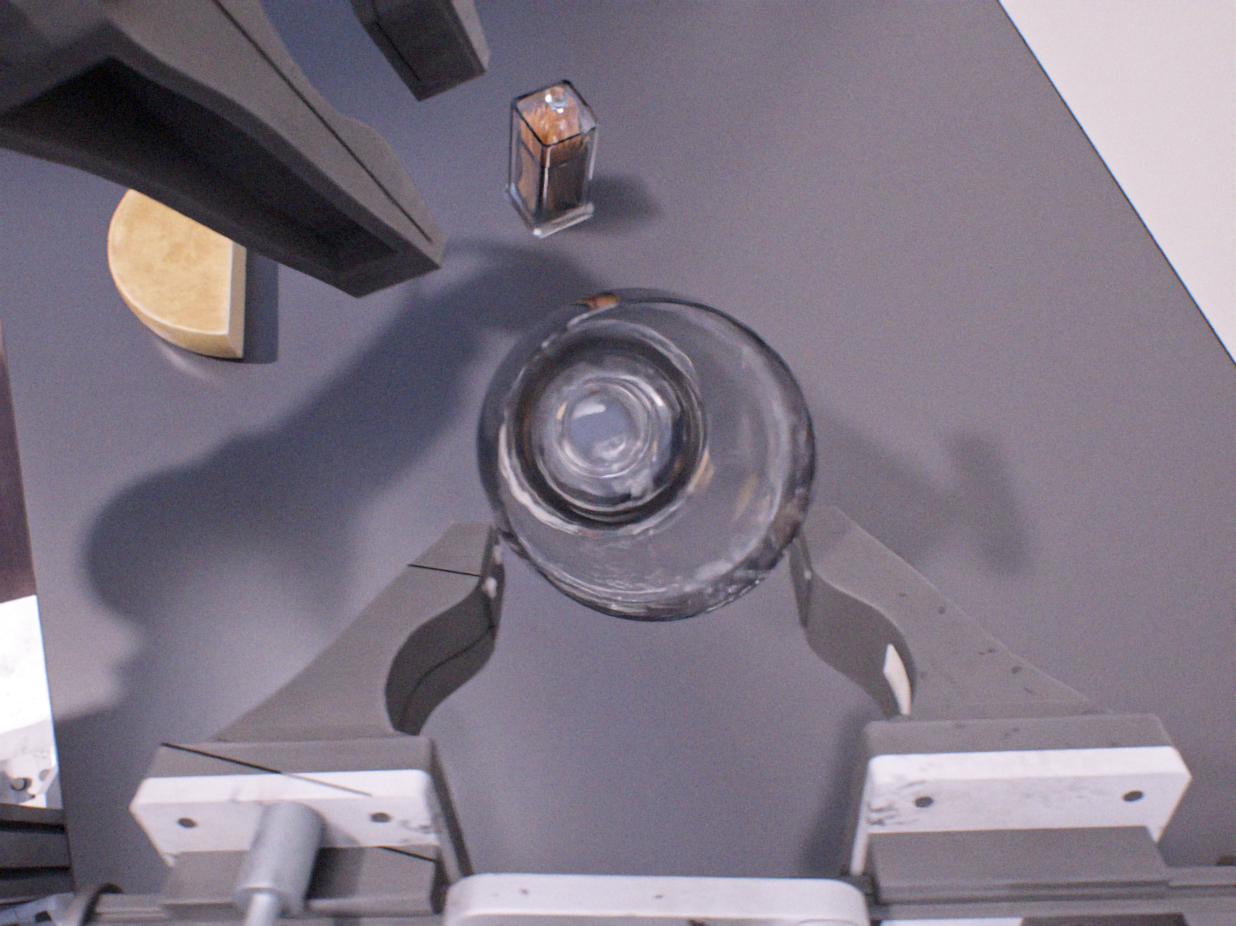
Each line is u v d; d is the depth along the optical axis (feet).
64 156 0.382
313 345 1.786
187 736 1.486
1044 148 2.237
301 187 0.475
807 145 2.146
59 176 1.863
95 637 1.528
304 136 0.417
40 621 1.527
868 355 1.938
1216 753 1.691
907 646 0.528
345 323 1.814
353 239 0.524
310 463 1.692
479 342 1.835
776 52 2.251
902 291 2.015
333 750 0.452
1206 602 1.810
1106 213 2.180
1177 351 2.045
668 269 1.960
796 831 1.546
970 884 0.424
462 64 0.668
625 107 2.122
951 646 0.524
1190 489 1.908
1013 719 0.442
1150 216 2.160
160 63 0.336
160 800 0.436
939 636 0.531
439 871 0.454
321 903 0.439
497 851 1.477
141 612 1.552
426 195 1.957
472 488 1.712
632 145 2.081
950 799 0.428
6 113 0.359
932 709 0.487
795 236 2.037
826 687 1.649
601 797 1.529
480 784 1.513
